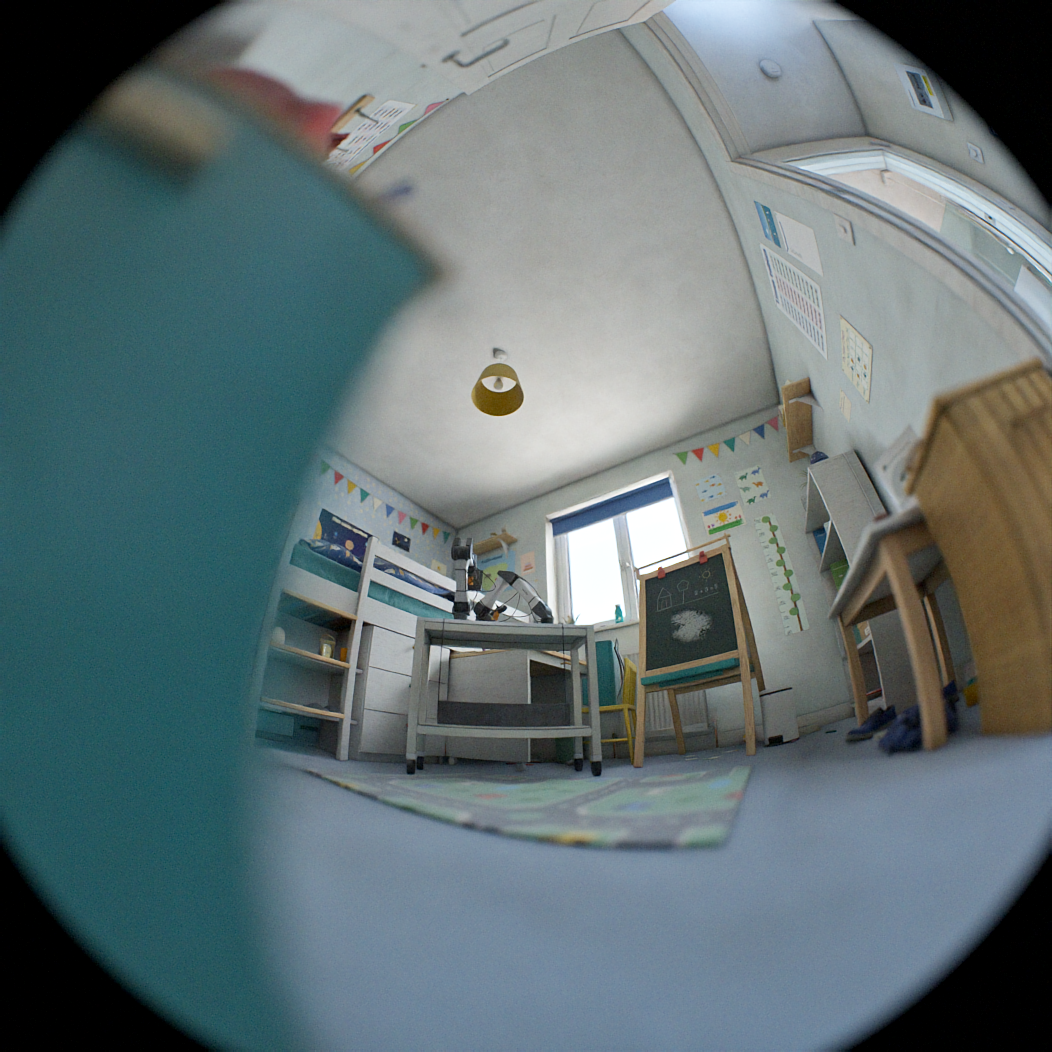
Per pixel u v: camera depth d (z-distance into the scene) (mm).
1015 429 183
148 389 60
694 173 1186
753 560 2204
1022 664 143
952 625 690
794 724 1284
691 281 1764
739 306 1856
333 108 202
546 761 2134
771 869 209
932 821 124
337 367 122
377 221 167
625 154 1155
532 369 2391
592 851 385
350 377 127
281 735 1525
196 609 64
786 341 1693
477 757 1732
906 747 373
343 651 1664
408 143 1079
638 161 1181
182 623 60
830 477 1375
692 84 600
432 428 2844
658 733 1990
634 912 196
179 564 63
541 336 2168
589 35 446
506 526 3708
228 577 73
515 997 90
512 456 3145
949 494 324
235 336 86
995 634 218
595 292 1891
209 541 71
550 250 1671
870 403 1017
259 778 61
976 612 271
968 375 393
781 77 487
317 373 113
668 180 1250
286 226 107
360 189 154
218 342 80
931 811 142
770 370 2246
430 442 2978
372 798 662
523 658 1862
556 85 837
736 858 265
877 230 441
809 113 625
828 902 111
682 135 1005
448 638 1751
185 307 69
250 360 90
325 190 132
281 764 858
